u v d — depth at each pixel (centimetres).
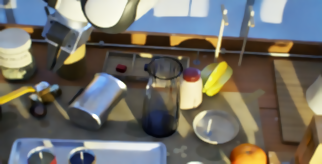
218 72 121.1
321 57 133.1
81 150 107.2
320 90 117.3
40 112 114.0
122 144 110.6
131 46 132.5
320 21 139.1
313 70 129.8
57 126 114.9
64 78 124.8
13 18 140.2
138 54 129.6
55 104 119.3
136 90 123.6
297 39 144.6
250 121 118.6
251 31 141.5
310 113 119.7
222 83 120.3
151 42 132.6
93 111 109.0
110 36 131.5
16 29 119.4
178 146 112.6
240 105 121.8
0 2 136.3
